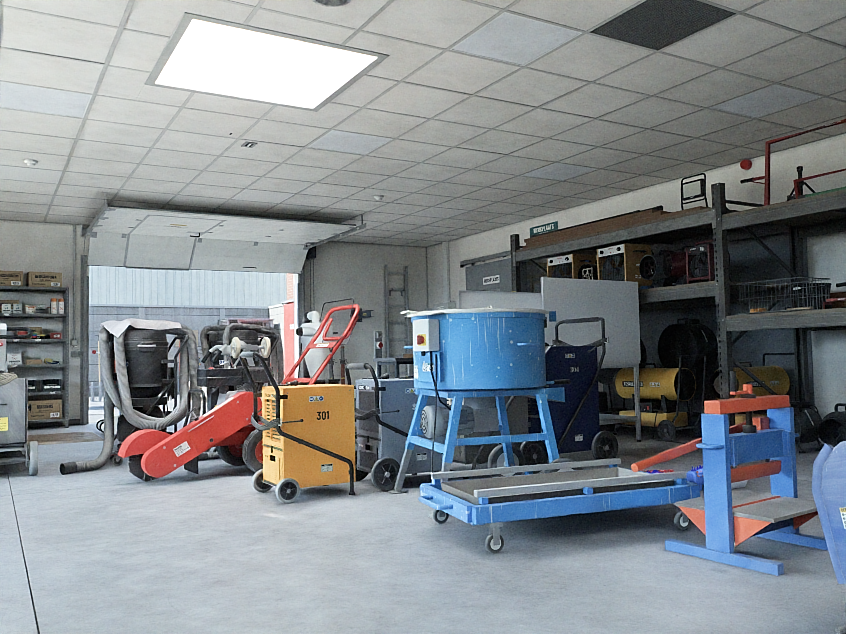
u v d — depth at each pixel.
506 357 3.922
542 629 2.188
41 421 9.399
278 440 4.328
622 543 3.153
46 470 5.725
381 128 6.179
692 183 6.735
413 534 3.396
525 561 2.911
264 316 20.040
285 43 5.564
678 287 6.580
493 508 3.036
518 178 8.044
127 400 5.873
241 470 5.500
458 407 3.891
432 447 3.910
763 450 3.015
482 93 5.422
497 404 4.608
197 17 4.109
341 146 6.691
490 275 11.163
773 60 4.909
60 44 4.429
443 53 4.680
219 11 4.058
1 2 3.899
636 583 2.603
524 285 10.803
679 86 5.361
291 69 5.577
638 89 5.401
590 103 5.685
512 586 2.600
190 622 2.312
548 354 5.275
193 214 8.847
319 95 5.533
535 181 8.195
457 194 8.774
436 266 12.631
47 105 5.468
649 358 8.544
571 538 3.258
